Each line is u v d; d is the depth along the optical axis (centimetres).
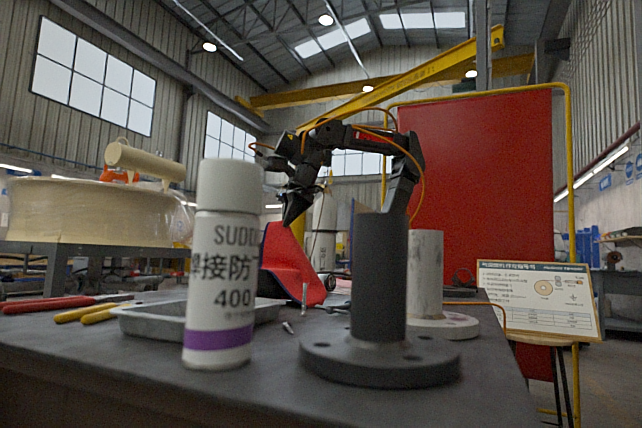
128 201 319.7
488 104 180.7
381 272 33.9
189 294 32.3
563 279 144.8
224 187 32.2
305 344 33.4
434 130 189.5
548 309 140.6
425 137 190.9
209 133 1260.8
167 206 361.9
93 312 51.8
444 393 27.7
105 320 49.5
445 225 181.4
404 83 427.9
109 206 308.7
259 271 68.1
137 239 325.6
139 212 327.6
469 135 182.5
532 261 152.7
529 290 146.7
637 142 478.1
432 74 389.0
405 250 35.3
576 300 139.1
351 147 86.6
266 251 76.1
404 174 89.7
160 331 39.2
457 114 185.9
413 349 33.3
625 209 515.5
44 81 775.7
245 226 32.8
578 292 140.4
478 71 214.4
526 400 27.0
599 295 423.6
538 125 170.9
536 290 145.8
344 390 27.5
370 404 25.1
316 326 51.7
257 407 24.7
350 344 33.9
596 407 216.5
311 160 79.4
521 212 169.3
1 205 701.5
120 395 34.3
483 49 214.8
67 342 37.6
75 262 436.1
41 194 293.6
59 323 46.4
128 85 964.6
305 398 25.6
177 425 37.1
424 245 52.1
